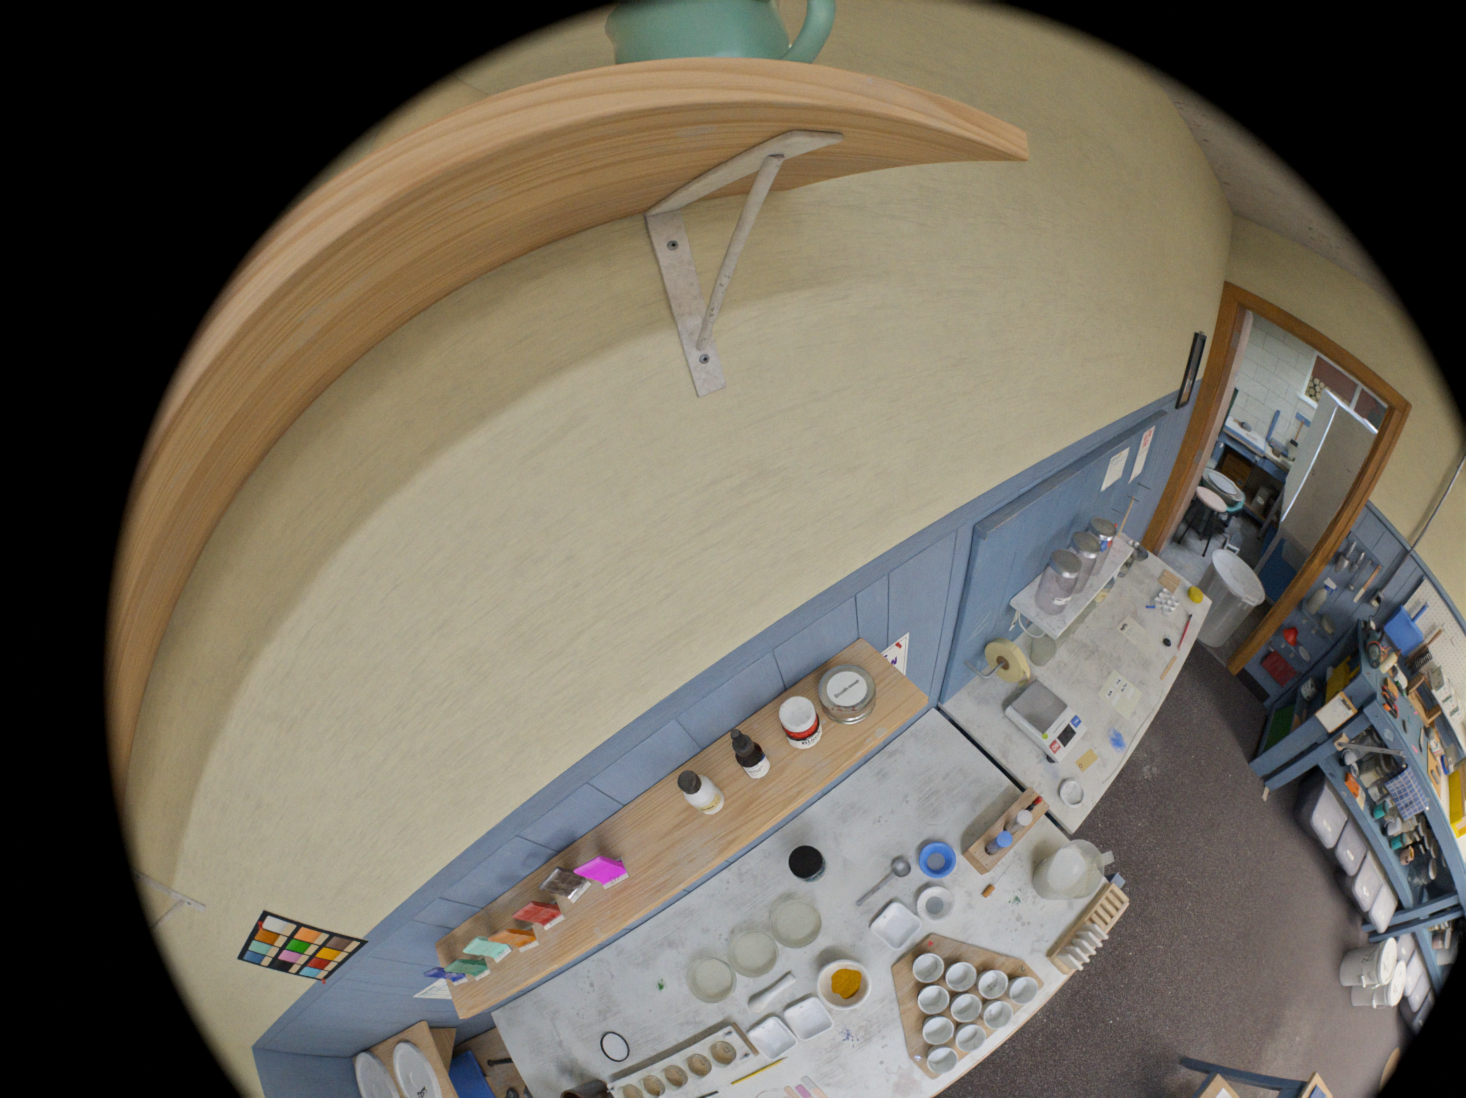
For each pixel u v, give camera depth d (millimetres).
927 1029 678
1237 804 1451
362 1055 388
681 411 263
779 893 903
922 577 635
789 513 397
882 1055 664
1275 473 1953
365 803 249
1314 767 1349
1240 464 2457
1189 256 403
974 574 705
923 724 1082
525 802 410
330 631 167
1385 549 550
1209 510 2309
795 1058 681
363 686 208
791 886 909
